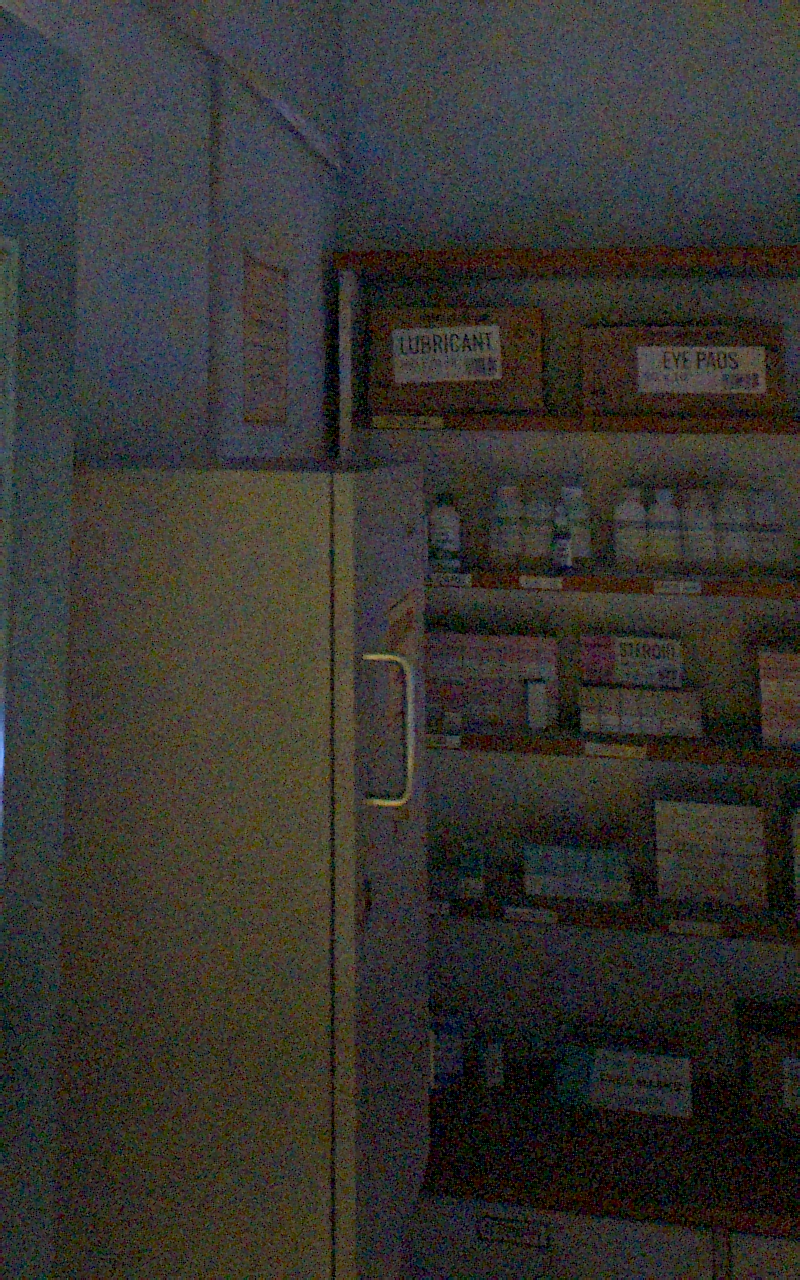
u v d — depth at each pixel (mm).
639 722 2548
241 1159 1128
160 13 1764
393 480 1408
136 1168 1143
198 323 1888
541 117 2903
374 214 2943
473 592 2765
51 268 942
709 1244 2150
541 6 2936
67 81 979
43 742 906
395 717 1373
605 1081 2461
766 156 2803
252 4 2235
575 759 2684
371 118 2973
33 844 886
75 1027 1168
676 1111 2429
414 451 2826
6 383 863
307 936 1142
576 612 2722
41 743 903
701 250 2568
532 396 2623
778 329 2548
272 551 1192
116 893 1177
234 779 1171
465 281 2854
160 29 1762
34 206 918
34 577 900
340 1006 1131
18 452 883
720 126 2829
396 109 2965
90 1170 1150
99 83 1542
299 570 1185
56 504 938
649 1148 2319
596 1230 2183
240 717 1178
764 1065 2390
